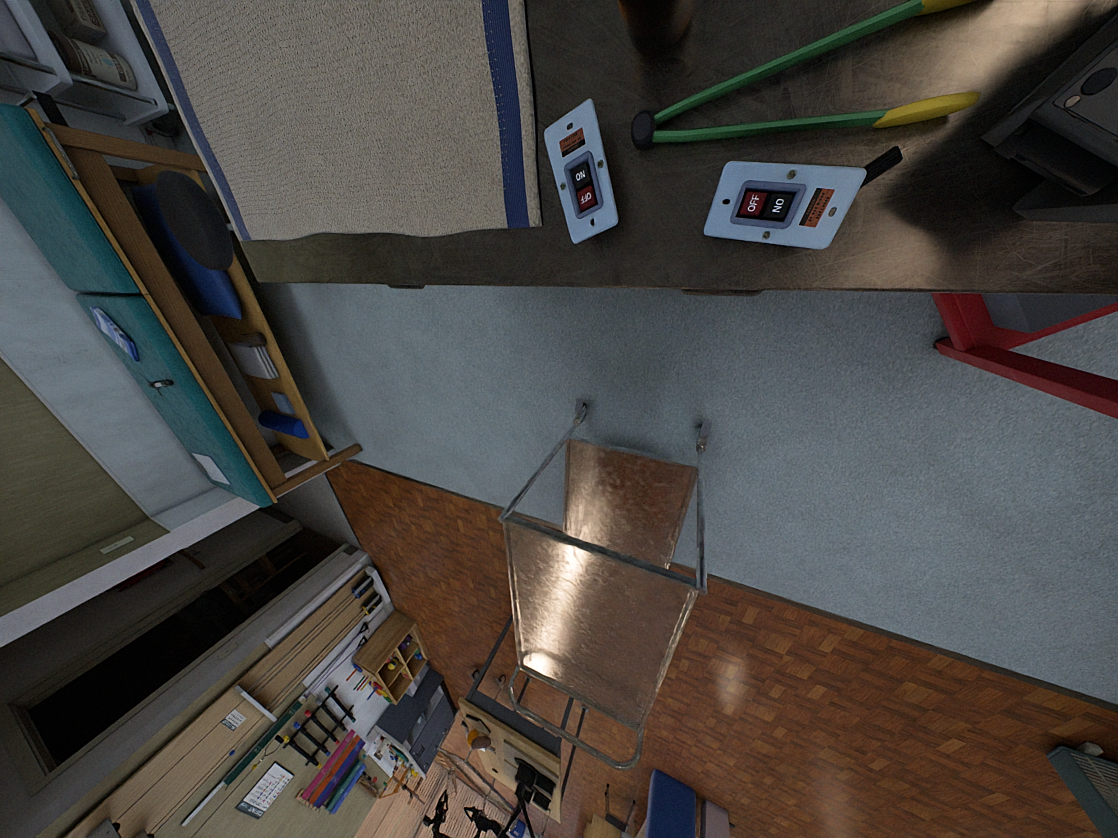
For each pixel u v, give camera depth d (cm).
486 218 39.3
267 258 61.1
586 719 316.6
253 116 46.6
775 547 139.1
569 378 142.0
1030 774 139.8
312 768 337.3
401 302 161.6
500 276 43.1
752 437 121.1
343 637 330.8
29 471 154.8
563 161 30.3
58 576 158.2
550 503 186.8
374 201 44.8
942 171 24.2
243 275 165.8
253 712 267.5
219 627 575.3
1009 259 24.8
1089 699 115.2
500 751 214.8
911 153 24.4
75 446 165.6
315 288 183.4
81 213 118.9
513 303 136.1
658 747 279.4
